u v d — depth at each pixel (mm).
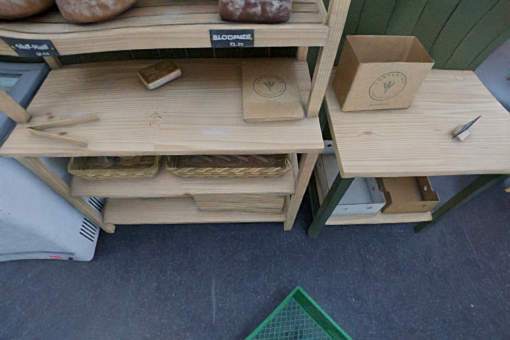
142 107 961
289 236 1569
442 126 991
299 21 707
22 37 646
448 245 1521
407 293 1383
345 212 1384
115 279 1433
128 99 984
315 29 654
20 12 694
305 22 709
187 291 1407
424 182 1444
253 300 1384
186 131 900
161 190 1179
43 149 860
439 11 960
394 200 1460
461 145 941
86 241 1391
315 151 874
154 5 765
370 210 1375
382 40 954
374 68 866
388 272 1451
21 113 897
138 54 1093
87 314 1327
